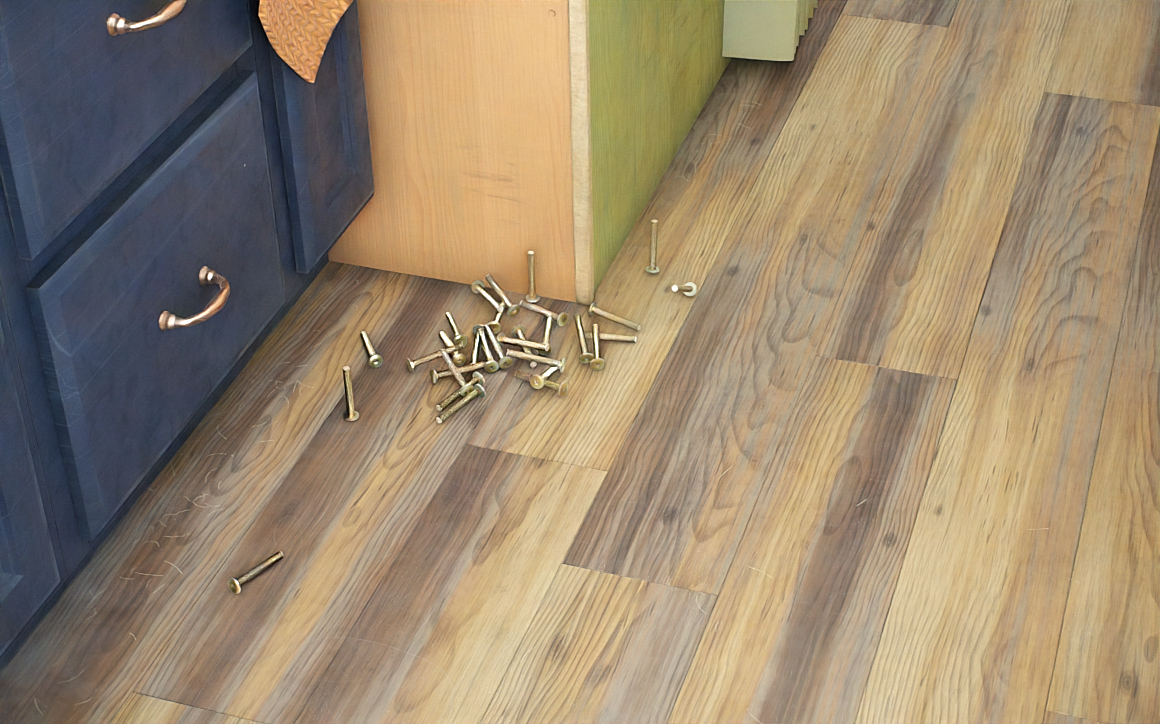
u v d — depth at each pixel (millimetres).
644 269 2271
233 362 1905
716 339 2155
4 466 1543
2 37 1443
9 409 1536
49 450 1643
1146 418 2027
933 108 2570
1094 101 2577
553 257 2194
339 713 1709
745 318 2187
